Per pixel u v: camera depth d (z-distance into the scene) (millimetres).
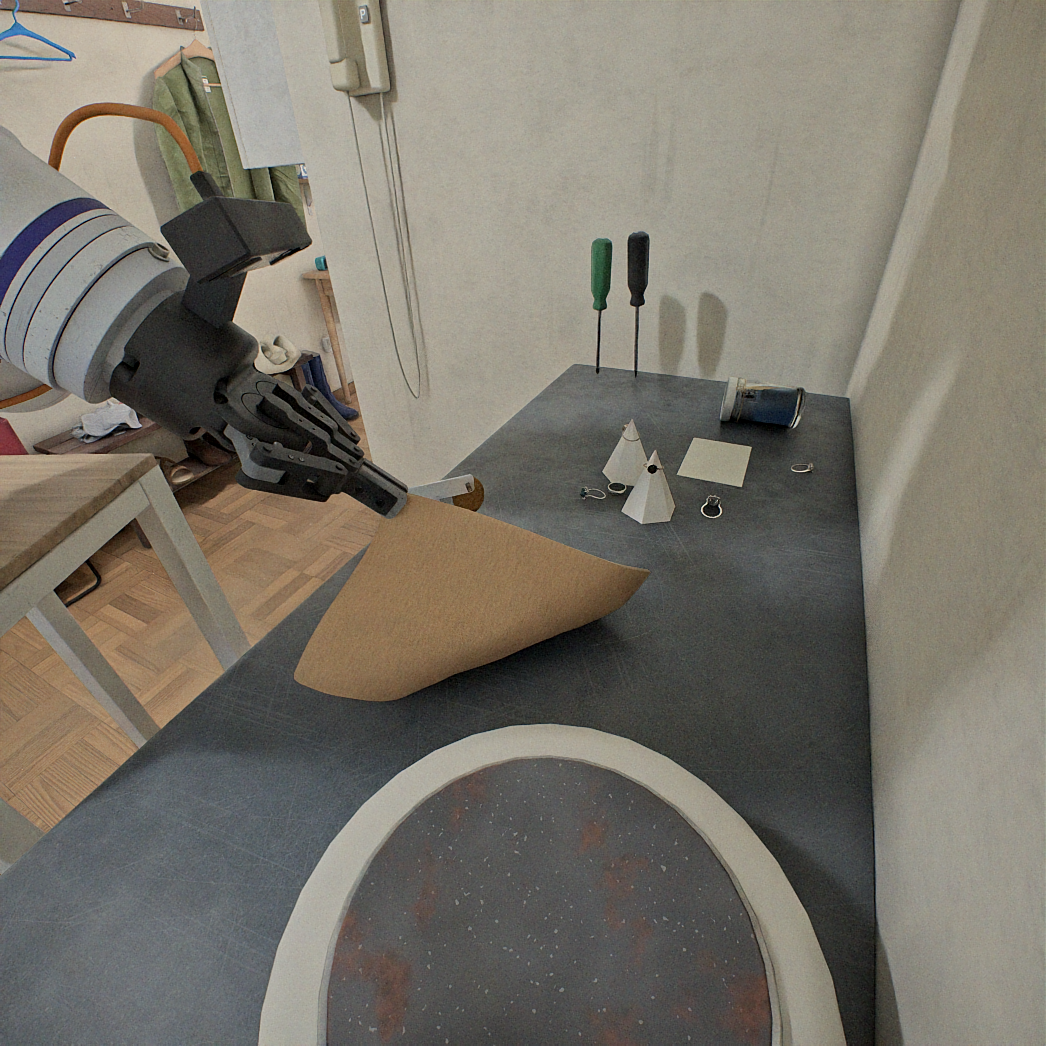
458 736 334
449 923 189
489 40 738
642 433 671
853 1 558
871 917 241
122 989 229
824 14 575
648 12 644
